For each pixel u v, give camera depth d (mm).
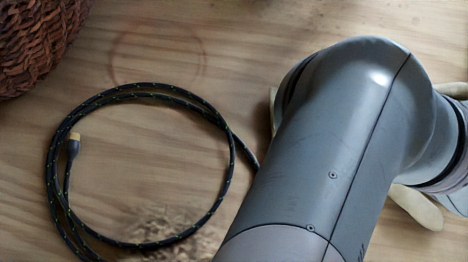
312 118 456
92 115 881
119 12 932
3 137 867
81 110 882
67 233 829
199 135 876
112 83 896
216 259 402
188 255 824
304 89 476
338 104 461
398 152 471
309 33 929
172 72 904
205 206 845
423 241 838
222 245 412
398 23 939
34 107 882
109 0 937
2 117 876
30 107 882
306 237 398
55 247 823
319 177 424
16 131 870
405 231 842
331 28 933
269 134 879
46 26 790
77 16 845
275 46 921
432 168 527
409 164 484
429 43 930
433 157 525
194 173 859
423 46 928
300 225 402
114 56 909
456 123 535
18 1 716
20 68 798
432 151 525
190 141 873
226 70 907
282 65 912
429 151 524
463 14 946
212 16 934
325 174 426
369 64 482
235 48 919
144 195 847
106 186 850
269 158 450
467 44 931
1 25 727
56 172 849
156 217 839
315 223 405
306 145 440
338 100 463
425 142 488
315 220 406
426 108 491
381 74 482
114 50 912
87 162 859
